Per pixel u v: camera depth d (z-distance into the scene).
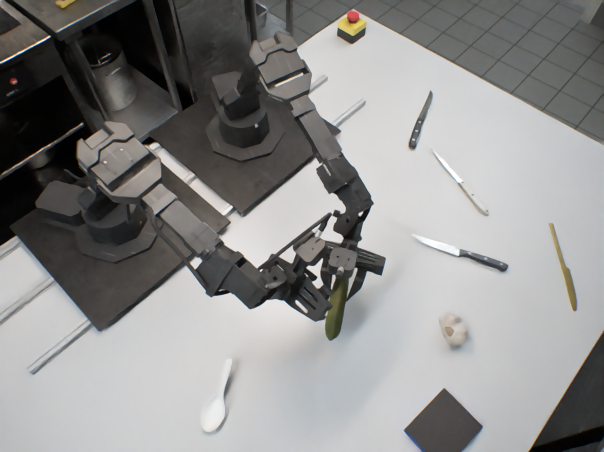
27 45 1.556
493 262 1.111
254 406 0.951
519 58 2.905
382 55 1.528
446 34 3.027
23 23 1.618
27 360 0.997
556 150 1.316
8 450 0.905
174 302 1.069
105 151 0.754
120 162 0.758
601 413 1.035
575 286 1.095
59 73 1.707
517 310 1.063
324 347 1.016
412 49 1.545
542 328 1.041
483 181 1.257
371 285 1.094
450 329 0.992
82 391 0.964
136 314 1.053
